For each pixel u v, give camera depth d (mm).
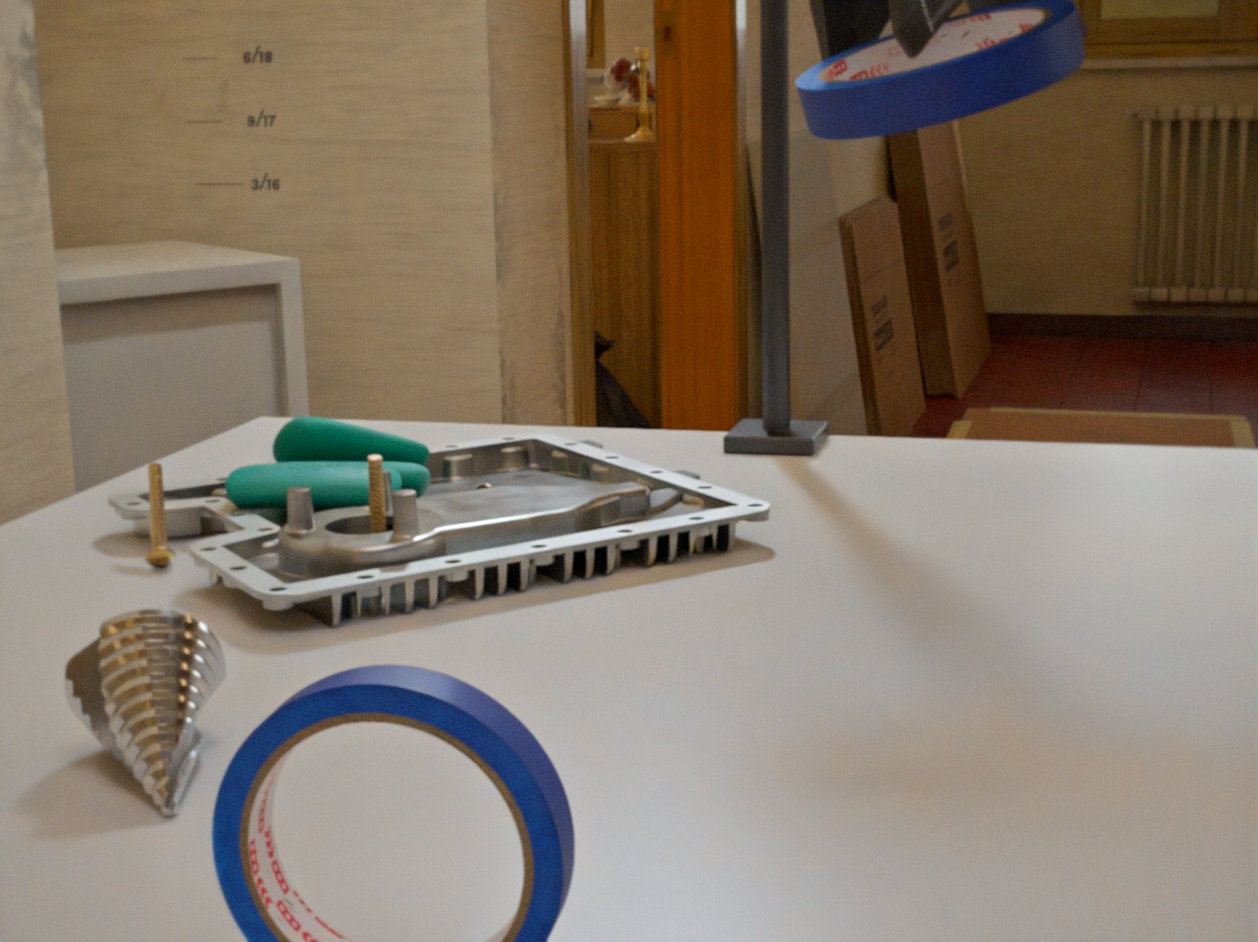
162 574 967
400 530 909
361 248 2432
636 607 891
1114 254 6349
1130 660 799
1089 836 624
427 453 1100
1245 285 6250
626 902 583
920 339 5370
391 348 2451
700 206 3594
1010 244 6440
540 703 763
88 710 697
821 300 4008
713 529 969
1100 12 6198
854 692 767
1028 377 5688
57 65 2500
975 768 684
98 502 1129
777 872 602
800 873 601
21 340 1426
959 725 728
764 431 1233
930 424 5018
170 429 2156
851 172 4788
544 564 918
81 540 1040
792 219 3816
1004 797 657
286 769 698
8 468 1417
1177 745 702
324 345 2478
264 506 1012
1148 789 661
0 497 1409
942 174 5576
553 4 2553
